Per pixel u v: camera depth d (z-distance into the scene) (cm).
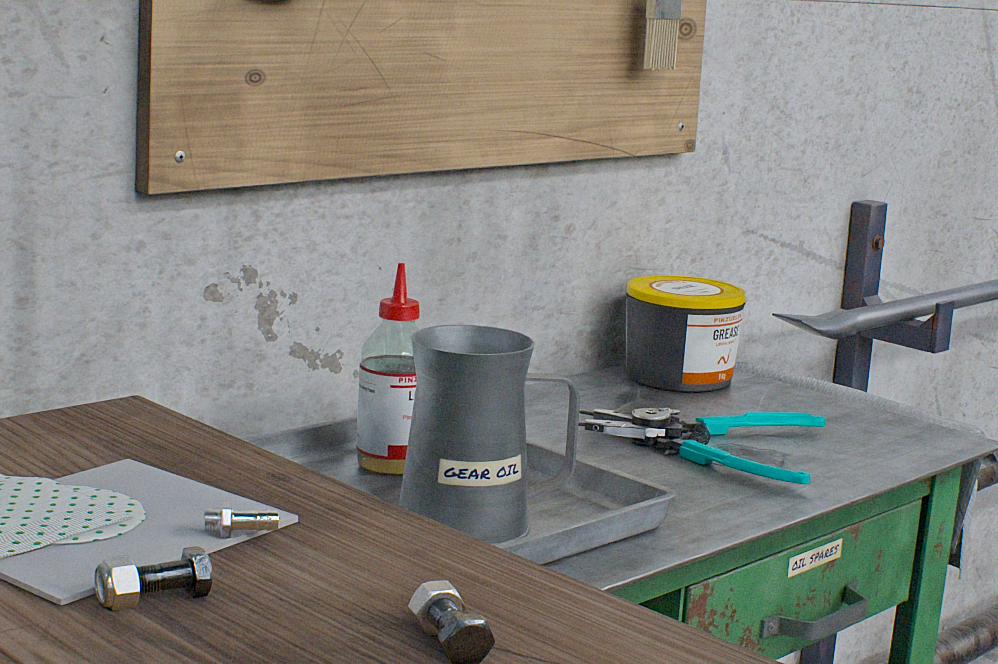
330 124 144.0
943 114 220.3
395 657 73.8
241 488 94.8
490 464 121.1
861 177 208.8
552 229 169.9
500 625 78.0
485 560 86.2
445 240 159.5
